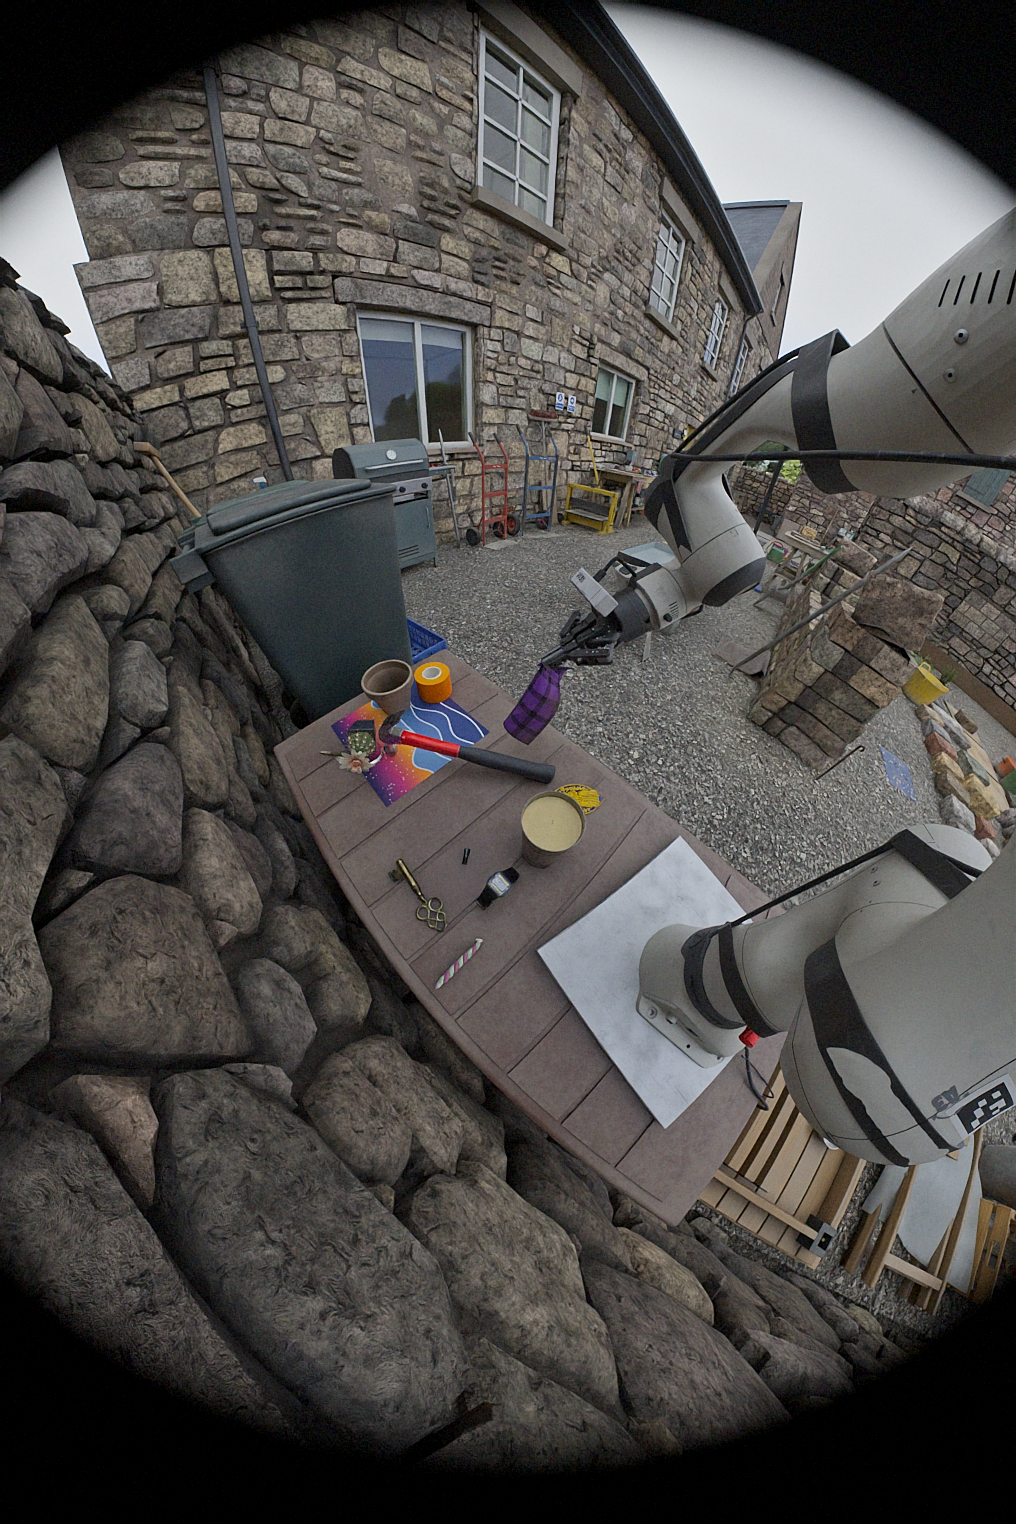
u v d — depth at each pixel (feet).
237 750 2.123
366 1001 1.255
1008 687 5.305
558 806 1.343
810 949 0.549
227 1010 0.533
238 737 2.308
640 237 4.033
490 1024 1.075
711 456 0.558
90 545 0.840
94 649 0.739
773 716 4.419
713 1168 0.579
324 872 2.365
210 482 4.177
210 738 1.521
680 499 0.867
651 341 8.247
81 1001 0.220
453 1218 0.370
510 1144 1.087
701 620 7.095
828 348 0.232
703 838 3.452
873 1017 0.216
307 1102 0.530
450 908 1.411
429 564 8.522
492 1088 1.581
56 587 0.530
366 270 2.793
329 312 3.156
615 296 5.869
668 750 4.334
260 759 2.585
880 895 0.386
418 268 3.235
